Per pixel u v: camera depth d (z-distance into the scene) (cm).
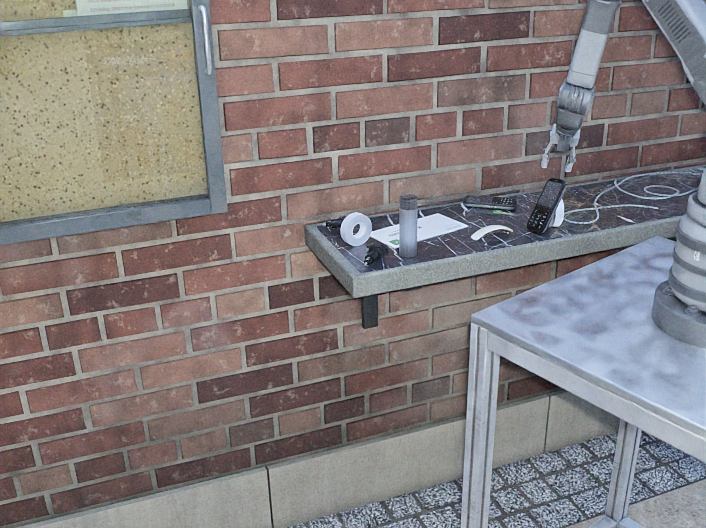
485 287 208.9
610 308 135.2
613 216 182.2
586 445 244.3
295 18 162.7
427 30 174.7
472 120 187.9
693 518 212.3
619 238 175.7
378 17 169.8
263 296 185.0
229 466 200.3
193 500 198.6
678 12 116.9
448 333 210.2
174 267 174.0
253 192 174.1
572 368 118.6
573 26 188.4
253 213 176.1
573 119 143.8
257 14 159.5
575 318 132.1
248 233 177.5
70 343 171.7
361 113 176.5
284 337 192.0
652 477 228.6
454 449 225.9
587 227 175.8
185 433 191.5
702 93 116.6
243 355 189.7
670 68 204.1
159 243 171.0
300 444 205.9
